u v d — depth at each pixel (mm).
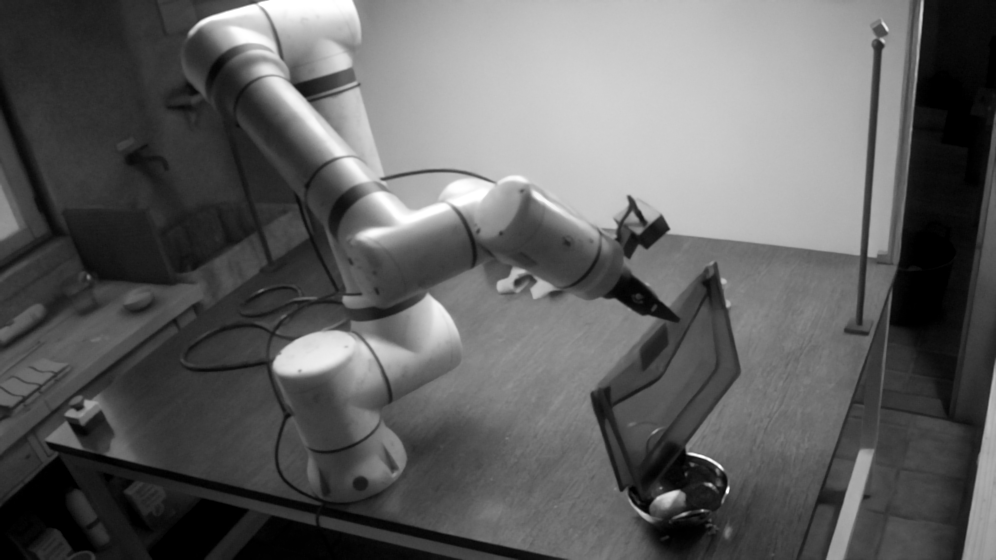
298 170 947
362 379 1370
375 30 2048
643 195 2274
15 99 1803
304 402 1314
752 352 1866
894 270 2203
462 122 2213
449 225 965
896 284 3494
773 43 1907
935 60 6432
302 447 1576
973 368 2982
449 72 2109
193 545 2519
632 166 2217
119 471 1593
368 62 2122
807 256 2249
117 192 2271
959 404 3102
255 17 1009
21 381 1725
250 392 1724
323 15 1081
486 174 2320
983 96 5029
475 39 2029
